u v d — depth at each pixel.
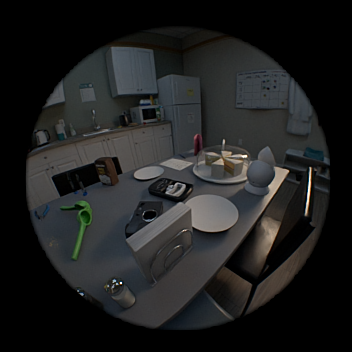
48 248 0.350
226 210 0.442
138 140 2.132
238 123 2.485
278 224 0.688
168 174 0.769
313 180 0.419
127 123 2.140
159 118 2.295
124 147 2.018
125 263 0.319
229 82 2.291
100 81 1.967
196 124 2.719
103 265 0.314
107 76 2.006
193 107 2.528
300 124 1.657
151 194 0.590
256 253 0.563
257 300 0.701
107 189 0.671
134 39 2.008
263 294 0.727
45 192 1.470
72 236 0.402
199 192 0.578
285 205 1.463
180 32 2.236
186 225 0.306
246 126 2.392
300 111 1.594
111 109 2.236
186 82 2.242
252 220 0.410
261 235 0.644
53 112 1.674
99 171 0.673
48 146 1.353
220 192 0.565
